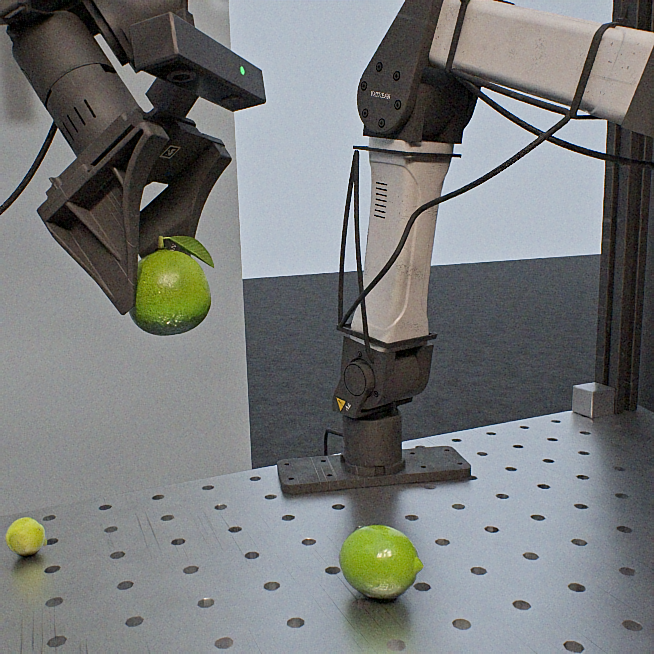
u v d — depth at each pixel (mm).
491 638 439
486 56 507
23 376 2036
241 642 443
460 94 588
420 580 509
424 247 620
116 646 442
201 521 616
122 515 632
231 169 2183
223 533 592
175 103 448
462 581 506
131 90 2028
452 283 10009
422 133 599
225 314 2252
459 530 585
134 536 591
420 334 653
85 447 2141
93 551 567
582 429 832
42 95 464
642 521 592
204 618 470
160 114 438
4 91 1898
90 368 2109
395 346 629
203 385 2261
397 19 544
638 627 452
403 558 468
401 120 560
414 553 477
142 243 512
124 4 459
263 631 453
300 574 522
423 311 646
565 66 460
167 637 450
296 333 6421
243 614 473
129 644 444
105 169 421
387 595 470
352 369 655
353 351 662
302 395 4311
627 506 621
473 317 7025
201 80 427
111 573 532
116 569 537
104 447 2165
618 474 693
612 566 521
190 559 549
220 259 2216
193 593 501
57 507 654
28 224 1975
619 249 852
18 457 2067
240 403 2323
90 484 2166
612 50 430
